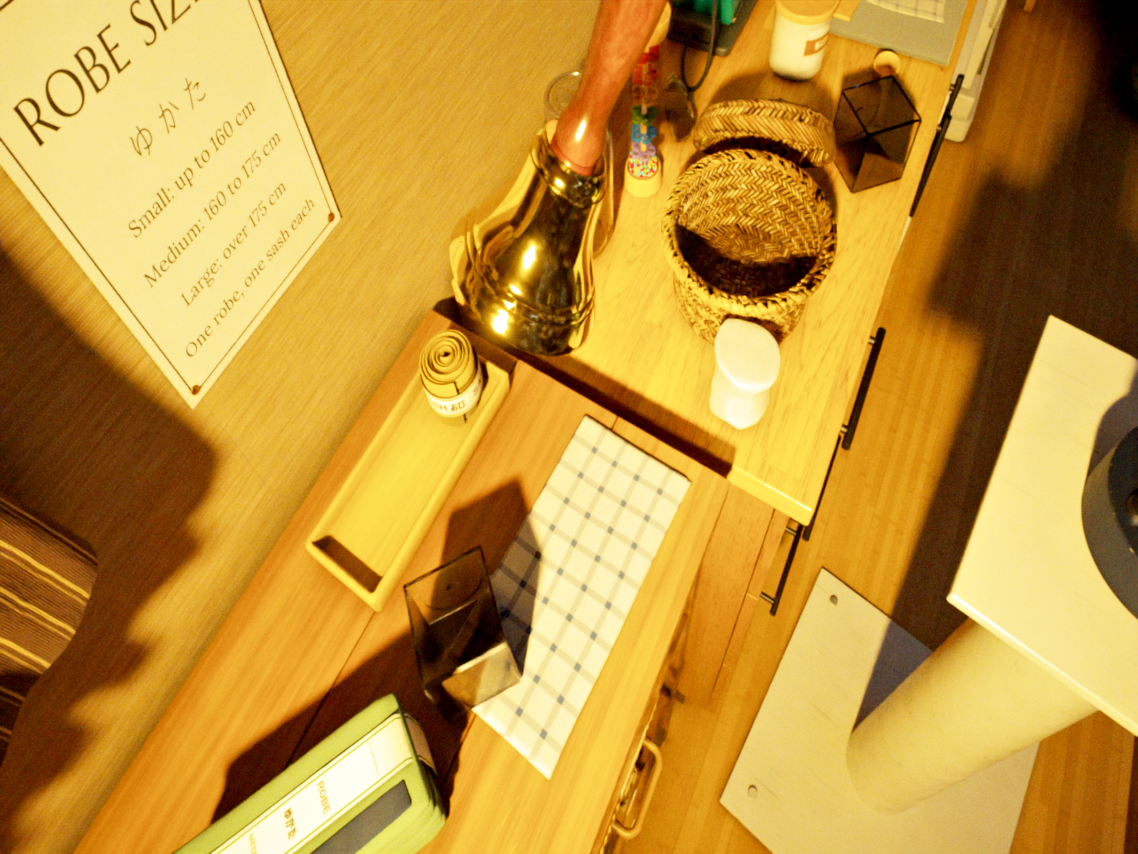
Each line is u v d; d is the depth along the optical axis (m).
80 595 0.438
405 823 0.490
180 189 0.483
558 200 0.343
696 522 0.652
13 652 0.404
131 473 0.521
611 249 0.889
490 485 0.691
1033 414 0.699
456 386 0.681
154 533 0.558
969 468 1.628
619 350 0.815
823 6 0.940
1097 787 1.309
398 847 0.517
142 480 0.532
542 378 0.745
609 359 0.810
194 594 0.620
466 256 0.373
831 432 0.738
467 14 0.715
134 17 0.421
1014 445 0.686
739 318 0.748
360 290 0.697
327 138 0.594
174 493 0.564
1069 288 1.833
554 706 0.585
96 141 0.423
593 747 0.570
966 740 0.935
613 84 0.317
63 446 0.466
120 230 0.454
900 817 1.306
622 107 1.015
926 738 1.020
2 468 0.435
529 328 0.369
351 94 0.603
